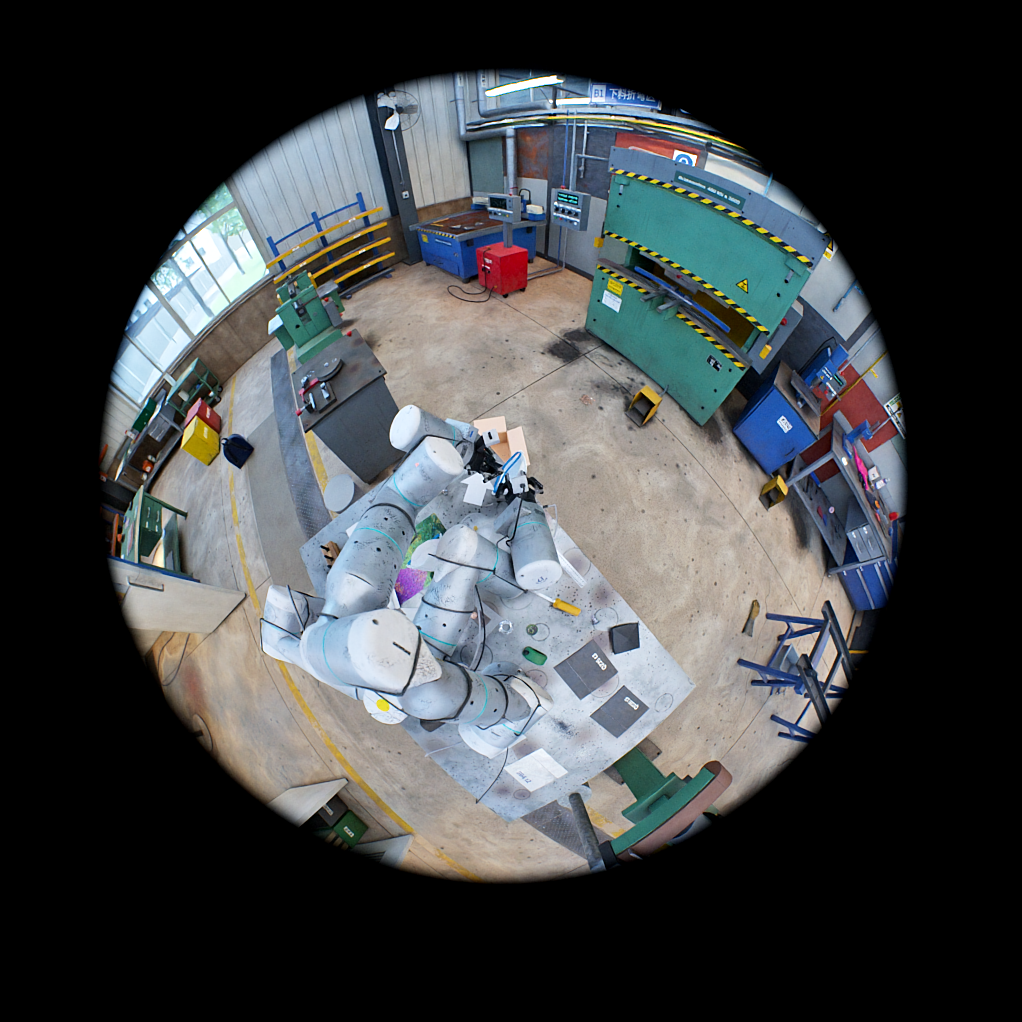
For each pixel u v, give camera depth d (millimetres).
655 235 1298
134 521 988
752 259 835
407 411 570
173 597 852
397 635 258
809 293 948
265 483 2066
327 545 934
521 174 2375
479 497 1054
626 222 1386
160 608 747
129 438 1545
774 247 647
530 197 2683
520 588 600
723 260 1021
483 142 2104
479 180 2913
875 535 781
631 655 786
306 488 2028
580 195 1251
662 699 687
